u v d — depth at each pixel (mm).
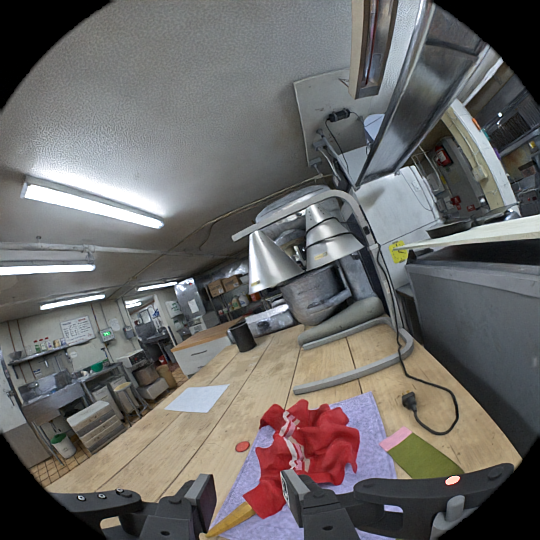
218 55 366
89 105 274
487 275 240
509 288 169
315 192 889
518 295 143
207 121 714
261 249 638
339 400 414
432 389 267
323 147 1210
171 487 197
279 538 74
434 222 1031
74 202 585
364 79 488
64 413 1052
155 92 416
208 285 4223
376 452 201
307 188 917
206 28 225
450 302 436
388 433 233
